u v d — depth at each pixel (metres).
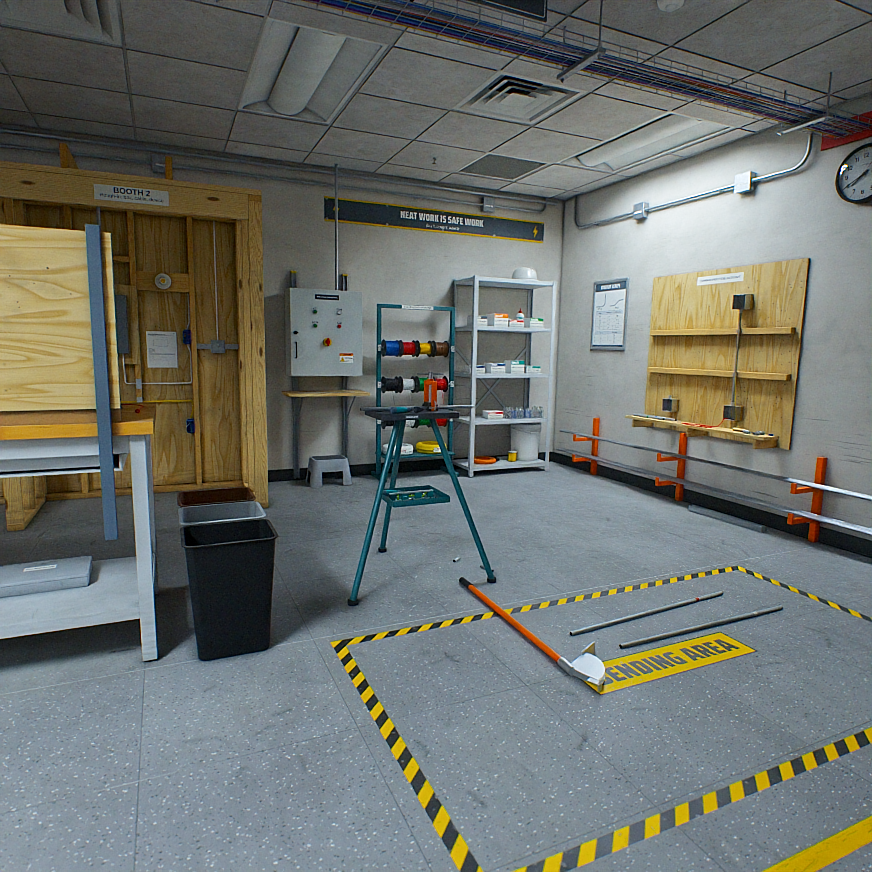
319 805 1.531
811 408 3.762
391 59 3.086
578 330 5.852
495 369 5.532
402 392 5.548
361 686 2.076
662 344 4.856
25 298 1.859
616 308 5.339
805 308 3.768
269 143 4.413
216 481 4.980
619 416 5.375
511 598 2.835
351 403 5.109
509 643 2.400
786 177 3.840
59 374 1.925
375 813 1.508
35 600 2.201
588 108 3.669
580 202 5.736
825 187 3.616
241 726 1.845
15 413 1.904
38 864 1.334
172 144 4.458
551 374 5.678
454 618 2.615
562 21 2.696
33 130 4.146
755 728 1.874
